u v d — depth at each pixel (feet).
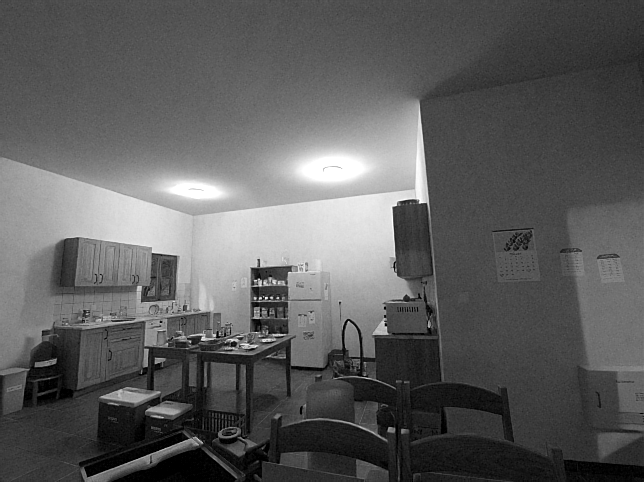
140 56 6.636
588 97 7.298
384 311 16.596
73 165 12.320
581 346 6.632
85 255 13.184
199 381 9.449
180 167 12.986
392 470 2.777
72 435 8.574
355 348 16.796
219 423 9.367
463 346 7.401
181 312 18.833
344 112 9.188
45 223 12.580
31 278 11.934
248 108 8.825
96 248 13.688
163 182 14.749
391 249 16.971
